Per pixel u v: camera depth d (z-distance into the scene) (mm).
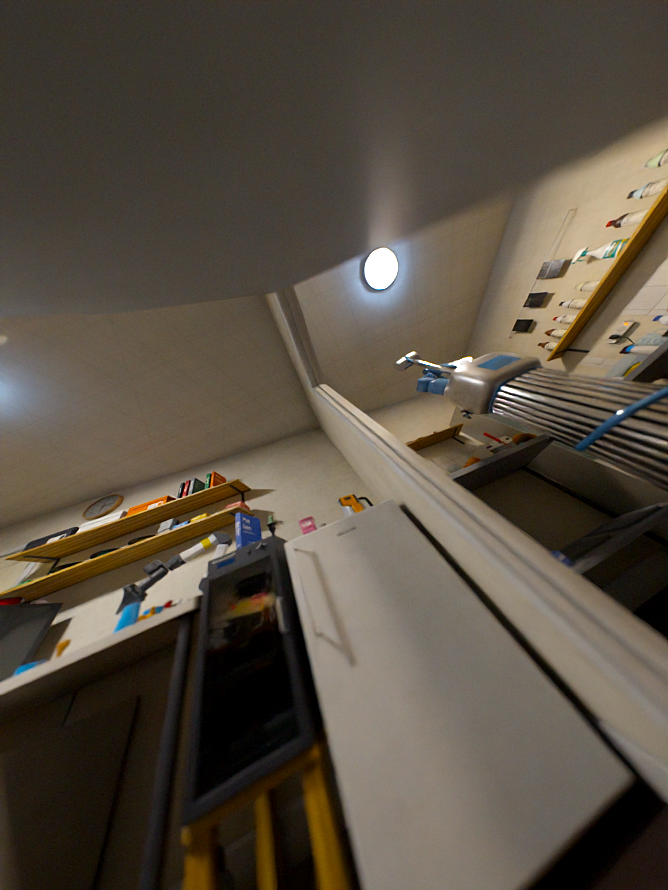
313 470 1900
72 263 187
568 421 770
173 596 1203
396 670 523
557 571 437
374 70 61
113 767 727
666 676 318
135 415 1623
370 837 369
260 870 478
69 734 682
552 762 400
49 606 1131
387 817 381
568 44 61
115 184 93
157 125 68
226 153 84
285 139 81
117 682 942
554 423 825
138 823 666
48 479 1726
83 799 645
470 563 623
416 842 360
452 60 61
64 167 79
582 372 1695
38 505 1860
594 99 84
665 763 331
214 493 1656
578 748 407
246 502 1705
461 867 340
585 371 1676
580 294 1493
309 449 2172
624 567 1009
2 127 62
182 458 2081
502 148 108
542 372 892
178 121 68
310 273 498
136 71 53
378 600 645
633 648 344
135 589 963
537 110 85
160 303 717
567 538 1146
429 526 784
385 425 2328
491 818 367
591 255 1366
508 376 922
